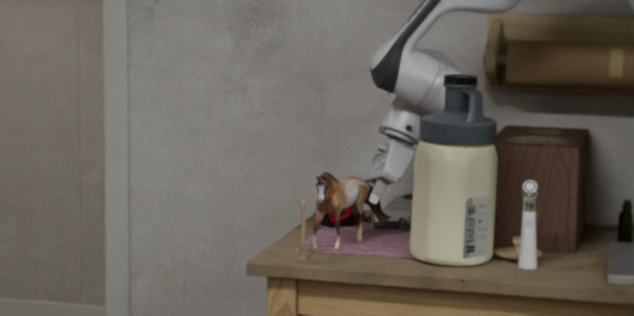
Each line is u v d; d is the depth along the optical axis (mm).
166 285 3172
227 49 3052
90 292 4773
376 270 2470
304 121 3033
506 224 2652
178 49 3080
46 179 4750
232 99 3066
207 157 3101
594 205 2905
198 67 3075
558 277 2440
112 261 3181
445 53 2934
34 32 4680
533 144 2882
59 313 4800
